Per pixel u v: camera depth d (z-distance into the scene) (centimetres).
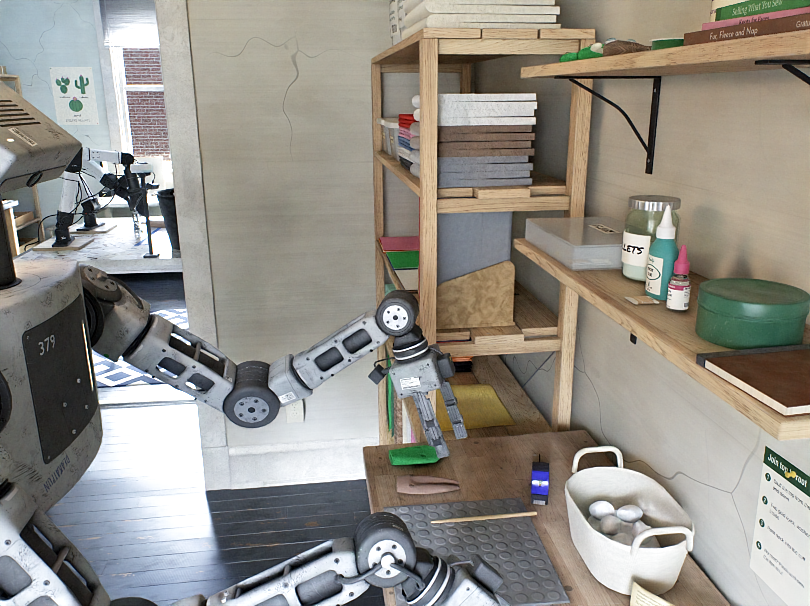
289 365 122.3
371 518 82.2
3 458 71.8
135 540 260.5
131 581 238.5
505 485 139.5
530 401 198.7
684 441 122.4
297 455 295.2
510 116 161.7
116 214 655.4
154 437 339.3
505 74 222.1
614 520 116.1
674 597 108.2
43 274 91.9
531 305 183.6
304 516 274.8
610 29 144.3
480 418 187.5
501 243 162.5
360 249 275.3
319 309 279.9
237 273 271.0
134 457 320.6
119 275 648.1
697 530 119.5
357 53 254.1
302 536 262.3
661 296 100.1
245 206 264.1
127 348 112.2
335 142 262.1
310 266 274.3
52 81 615.3
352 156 264.5
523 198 152.9
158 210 659.8
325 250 273.4
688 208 117.6
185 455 322.2
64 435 88.6
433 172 147.3
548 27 149.1
